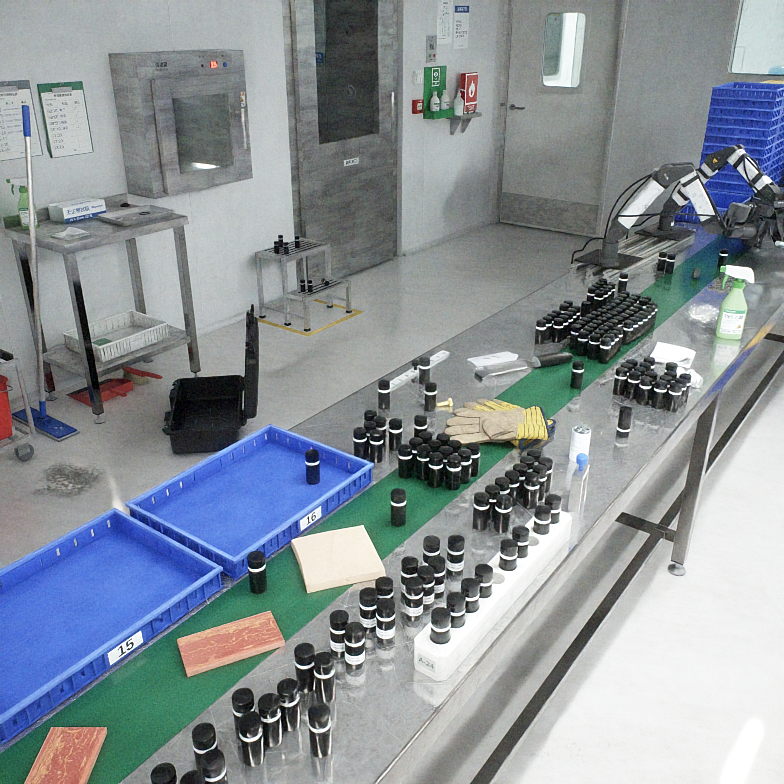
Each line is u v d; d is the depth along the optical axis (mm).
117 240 3390
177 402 3569
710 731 2054
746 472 3215
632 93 5916
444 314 4901
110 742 1056
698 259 3143
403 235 6029
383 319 4818
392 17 5253
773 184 3058
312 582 1331
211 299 4601
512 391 2040
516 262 5930
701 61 5557
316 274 5313
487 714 2102
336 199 5277
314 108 4879
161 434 3497
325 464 1697
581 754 1989
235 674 1165
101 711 1103
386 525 1505
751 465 3265
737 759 1977
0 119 3339
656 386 1933
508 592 1273
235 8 4194
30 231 3277
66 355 3674
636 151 6050
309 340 4506
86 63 3600
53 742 1044
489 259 6001
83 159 3712
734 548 2757
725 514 2945
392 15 5248
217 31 4139
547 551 1380
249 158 4281
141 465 3257
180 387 3665
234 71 4043
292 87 4741
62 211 3495
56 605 1292
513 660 2277
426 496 1595
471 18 6005
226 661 1180
